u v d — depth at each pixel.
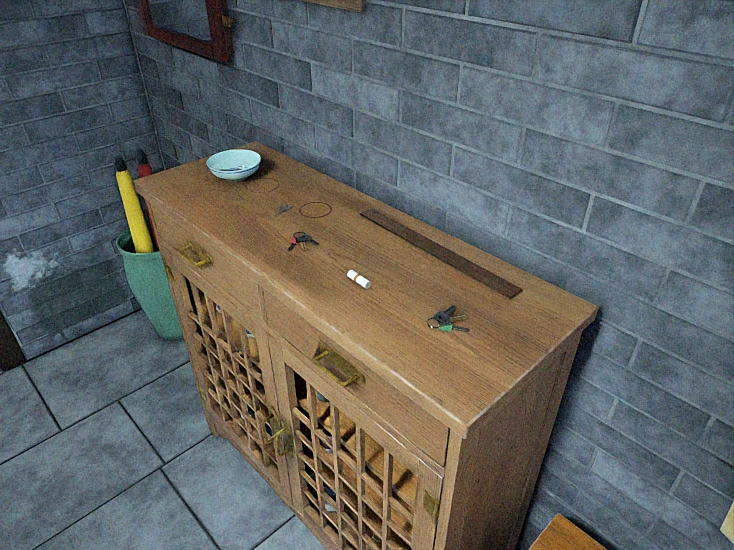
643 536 1.106
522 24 0.846
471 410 0.735
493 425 0.845
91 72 1.867
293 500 1.482
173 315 2.136
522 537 1.421
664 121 0.751
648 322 0.896
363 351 0.832
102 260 2.192
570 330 0.867
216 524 1.593
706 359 0.849
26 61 1.722
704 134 0.721
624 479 1.077
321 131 1.333
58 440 1.838
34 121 1.810
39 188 1.909
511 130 0.937
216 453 1.793
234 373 1.410
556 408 1.071
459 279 0.980
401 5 1.004
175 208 1.200
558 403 1.065
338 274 0.994
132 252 2.128
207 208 1.200
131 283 2.037
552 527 1.127
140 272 1.987
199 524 1.596
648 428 0.984
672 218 0.802
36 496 1.669
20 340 2.095
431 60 1.000
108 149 2.017
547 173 0.920
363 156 1.255
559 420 1.143
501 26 0.874
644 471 1.032
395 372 0.793
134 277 2.008
